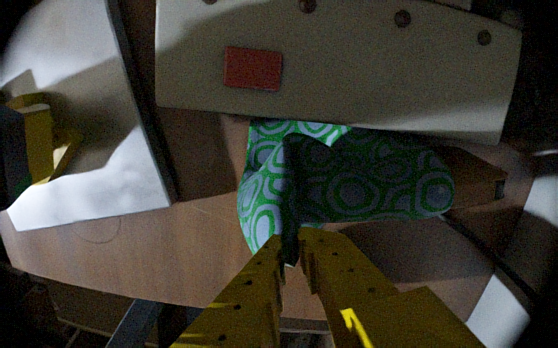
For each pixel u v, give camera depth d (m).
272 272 0.079
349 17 0.126
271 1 0.125
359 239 0.226
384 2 0.123
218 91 0.140
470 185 0.126
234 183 0.211
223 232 0.227
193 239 0.230
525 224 0.208
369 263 0.075
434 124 0.142
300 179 0.143
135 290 0.254
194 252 0.235
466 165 0.148
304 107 0.142
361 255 0.080
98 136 0.183
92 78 0.169
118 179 0.194
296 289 0.246
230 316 0.063
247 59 0.128
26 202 0.204
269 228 0.108
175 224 0.226
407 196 0.128
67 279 0.254
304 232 0.101
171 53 0.134
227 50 0.126
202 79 0.138
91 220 0.227
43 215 0.208
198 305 0.257
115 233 0.231
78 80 0.170
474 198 0.128
